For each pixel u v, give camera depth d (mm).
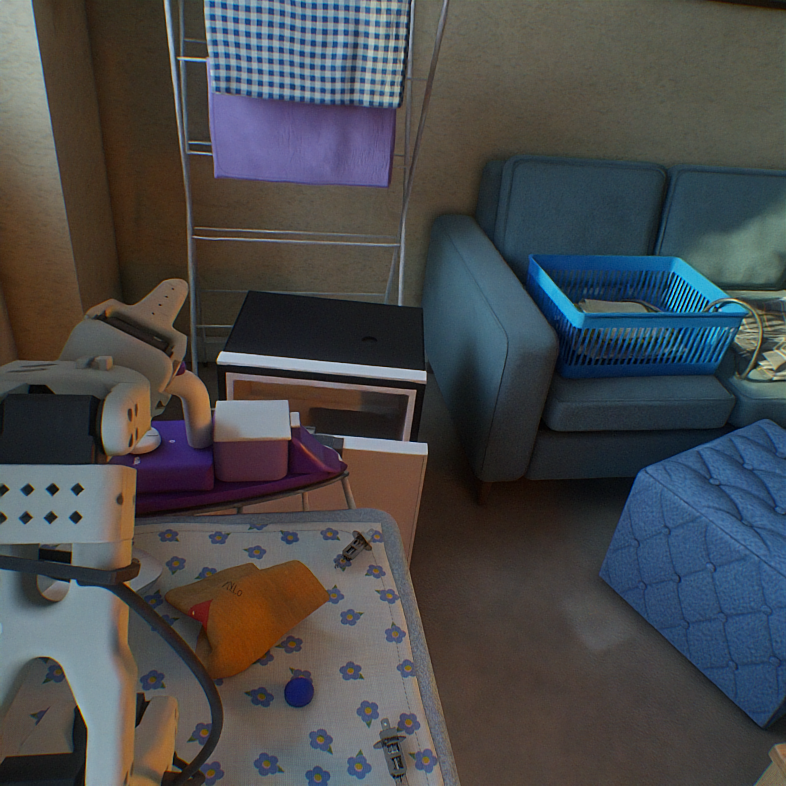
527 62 2165
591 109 2282
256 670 554
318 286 2465
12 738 489
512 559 1897
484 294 1874
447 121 2222
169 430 732
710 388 1913
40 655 255
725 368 2025
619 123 2324
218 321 2474
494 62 2148
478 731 1479
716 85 2310
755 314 1854
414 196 2341
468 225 2260
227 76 1577
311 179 1823
